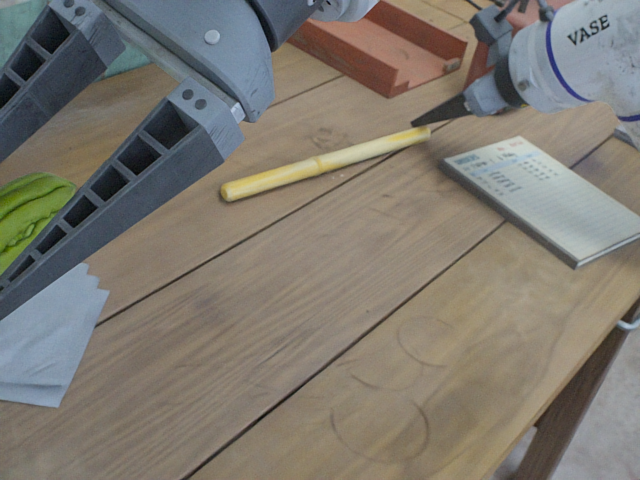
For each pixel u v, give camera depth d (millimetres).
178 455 648
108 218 324
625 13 791
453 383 763
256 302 798
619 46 803
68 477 616
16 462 618
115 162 325
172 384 702
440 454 697
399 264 884
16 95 345
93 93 1035
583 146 1165
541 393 774
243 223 889
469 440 714
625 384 1962
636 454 1798
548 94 886
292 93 1128
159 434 660
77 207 325
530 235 965
